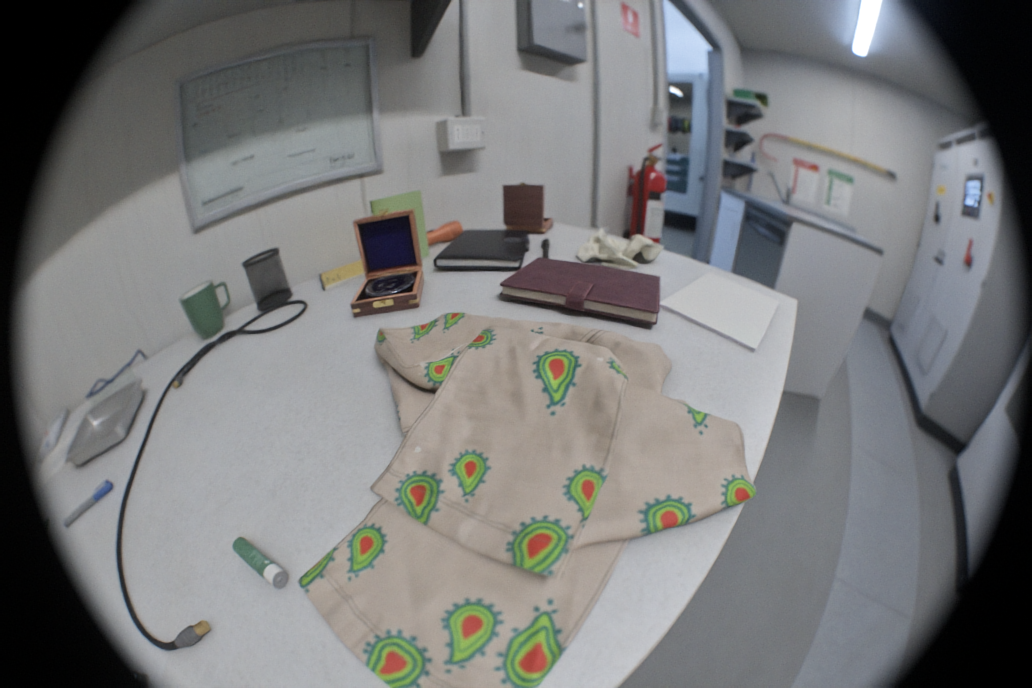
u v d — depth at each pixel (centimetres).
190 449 17.8
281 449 20.3
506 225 74.0
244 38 22.2
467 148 63.8
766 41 132.7
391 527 15.9
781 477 81.5
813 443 89.7
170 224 29.4
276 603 9.8
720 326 34.2
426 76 52.7
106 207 15.4
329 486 18.1
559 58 68.5
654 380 23.0
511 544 14.7
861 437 82.7
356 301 39.0
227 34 18.9
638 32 83.9
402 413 22.9
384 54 43.9
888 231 134.6
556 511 16.4
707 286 44.6
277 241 48.4
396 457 20.5
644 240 50.7
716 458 17.6
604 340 28.1
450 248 55.3
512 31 57.9
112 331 23.1
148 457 14.9
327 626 9.7
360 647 9.0
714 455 17.8
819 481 74.1
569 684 8.2
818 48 95.9
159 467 14.6
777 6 75.9
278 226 47.4
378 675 7.8
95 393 14.9
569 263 49.2
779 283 98.3
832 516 60.1
